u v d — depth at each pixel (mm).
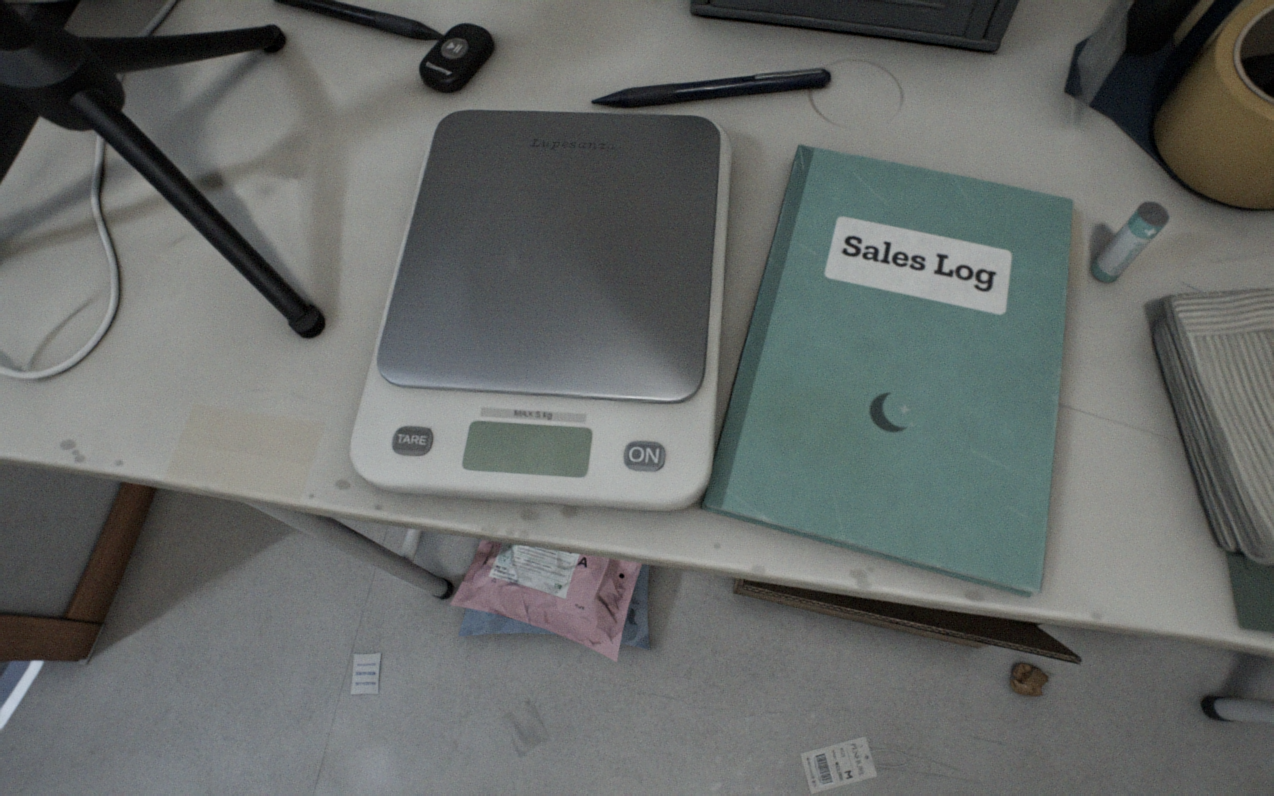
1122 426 346
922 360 352
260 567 1103
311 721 1015
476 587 991
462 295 362
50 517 986
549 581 953
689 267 361
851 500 328
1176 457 339
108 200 435
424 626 1057
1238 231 384
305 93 458
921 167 410
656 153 389
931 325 359
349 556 1102
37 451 373
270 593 1087
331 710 1019
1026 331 355
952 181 391
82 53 338
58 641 1013
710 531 338
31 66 329
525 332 353
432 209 383
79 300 408
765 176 413
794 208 389
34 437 376
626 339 348
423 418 345
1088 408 351
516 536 344
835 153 402
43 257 421
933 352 353
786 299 369
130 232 424
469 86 452
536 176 388
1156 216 331
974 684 987
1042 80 430
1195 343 333
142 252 418
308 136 444
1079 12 450
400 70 461
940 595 322
